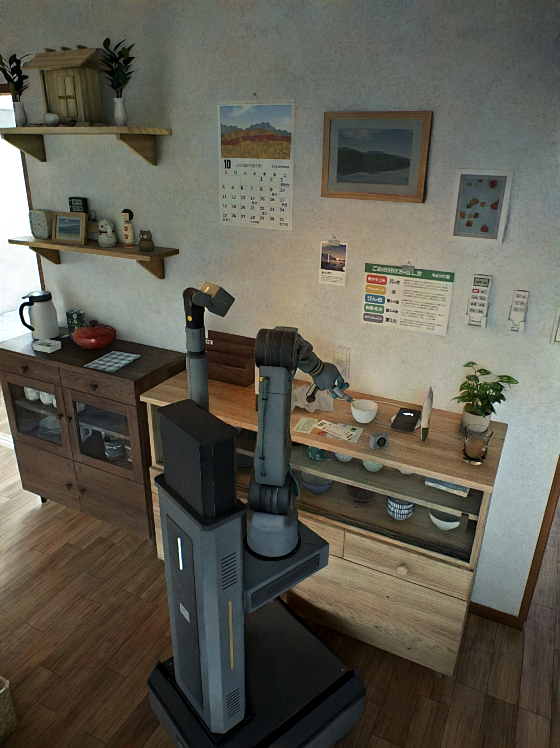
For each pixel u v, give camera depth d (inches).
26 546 98.54
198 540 47.18
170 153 82.20
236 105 74.64
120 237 92.26
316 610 77.91
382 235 71.94
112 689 72.81
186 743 59.66
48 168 94.26
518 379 70.37
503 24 58.02
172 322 93.52
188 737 59.52
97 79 80.73
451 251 68.67
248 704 60.72
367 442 67.20
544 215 62.58
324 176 72.03
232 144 76.91
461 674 75.81
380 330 76.72
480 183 63.98
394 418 72.60
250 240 81.15
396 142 66.65
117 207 90.34
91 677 74.40
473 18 59.06
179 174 82.76
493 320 69.25
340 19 65.13
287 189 75.50
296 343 51.08
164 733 67.42
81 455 95.28
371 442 65.61
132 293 95.38
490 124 61.87
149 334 96.90
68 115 82.16
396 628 72.24
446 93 62.79
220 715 55.69
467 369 72.98
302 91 70.15
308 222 76.02
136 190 87.40
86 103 80.06
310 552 58.00
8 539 100.17
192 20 73.46
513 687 74.00
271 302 83.21
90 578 91.59
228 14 70.99
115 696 71.88
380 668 76.57
